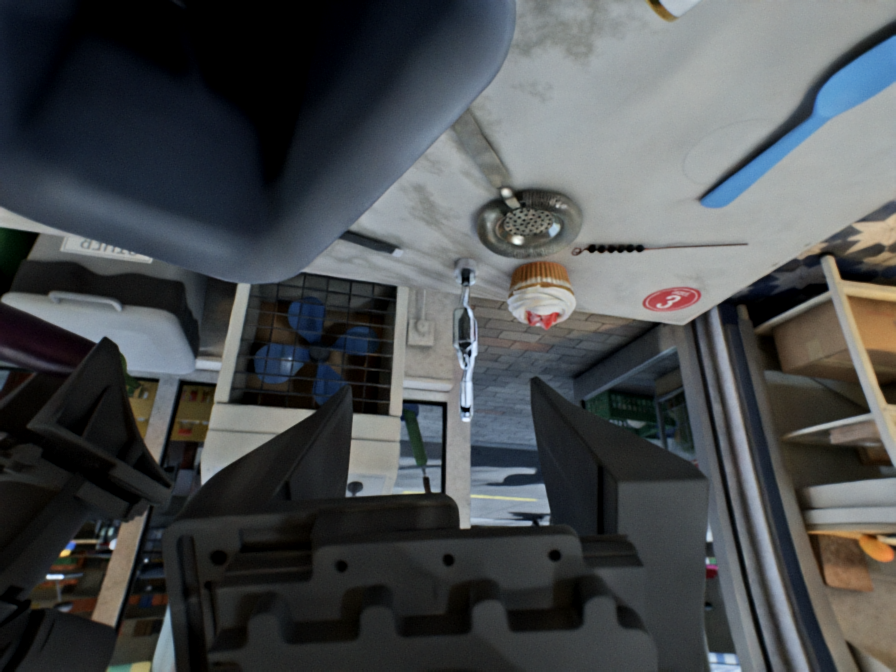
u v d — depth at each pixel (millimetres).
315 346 1432
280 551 111
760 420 2000
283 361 1410
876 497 1656
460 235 493
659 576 124
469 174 418
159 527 4085
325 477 156
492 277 561
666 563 123
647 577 124
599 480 128
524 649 100
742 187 418
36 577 366
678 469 123
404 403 1976
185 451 4383
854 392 2189
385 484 1274
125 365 429
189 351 1394
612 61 328
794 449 2010
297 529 115
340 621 103
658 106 358
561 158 401
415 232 490
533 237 486
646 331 2469
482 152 390
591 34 312
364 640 99
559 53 323
